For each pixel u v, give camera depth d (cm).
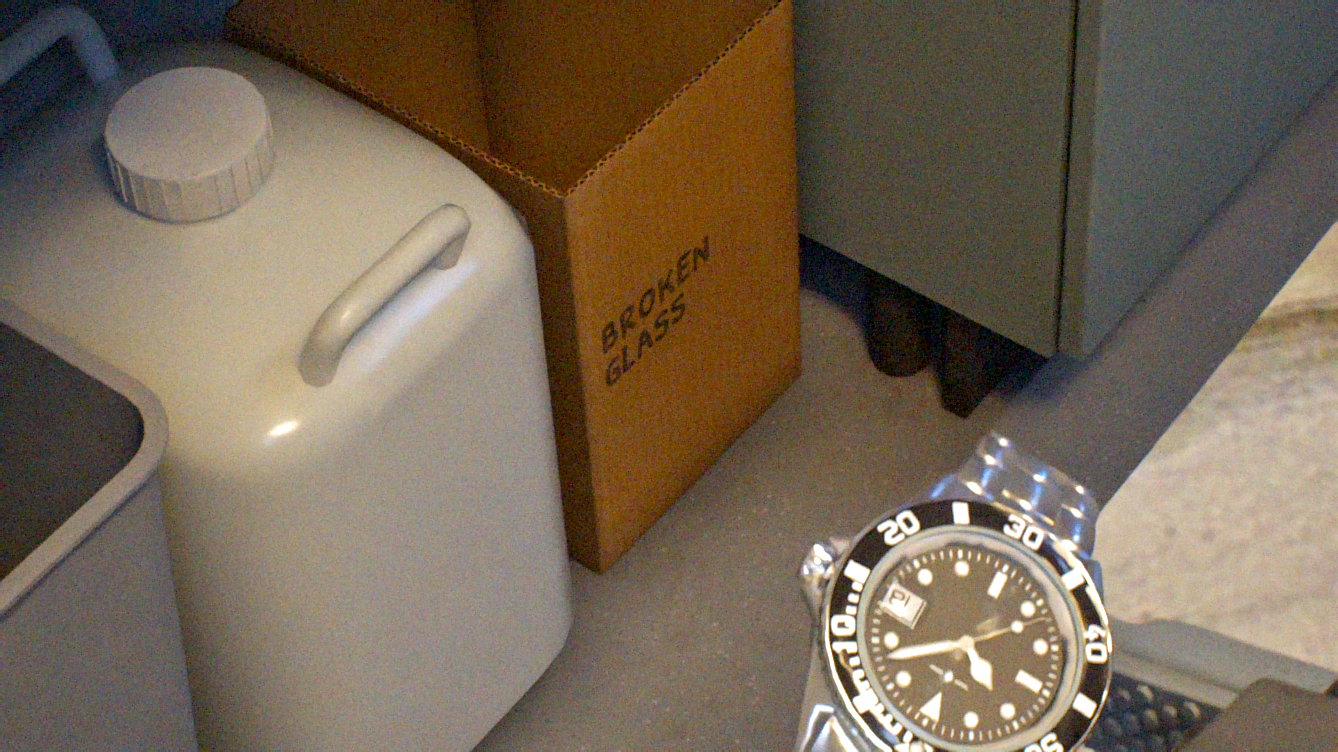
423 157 157.5
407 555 157.7
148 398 139.0
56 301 151.9
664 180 166.9
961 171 172.3
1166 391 189.0
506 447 161.3
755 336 183.9
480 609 166.5
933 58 167.9
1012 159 169.0
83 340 150.8
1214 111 176.8
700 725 174.8
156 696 147.5
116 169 150.8
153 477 139.1
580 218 161.8
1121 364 190.6
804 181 181.9
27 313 142.9
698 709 175.5
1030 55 162.8
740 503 185.1
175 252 151.1
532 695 176.8
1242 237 197.0
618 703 176.1
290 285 150.5
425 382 151.9
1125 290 177.4
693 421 182.4
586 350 168.5
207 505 149.6
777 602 180.1
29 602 134.7
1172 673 42.5
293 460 147.7
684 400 180.3
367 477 151.4
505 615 169.1
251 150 150.2
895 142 174.4
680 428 181.5
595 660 178.1
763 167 175.3
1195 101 173.6
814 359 192.2
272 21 174.1
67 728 142.2
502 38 189.2
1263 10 176.3
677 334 176.0
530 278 157.4
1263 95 182.4
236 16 171.3
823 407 189.7
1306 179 200.1
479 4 188.6
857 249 182.8
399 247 147.5
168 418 138.6
